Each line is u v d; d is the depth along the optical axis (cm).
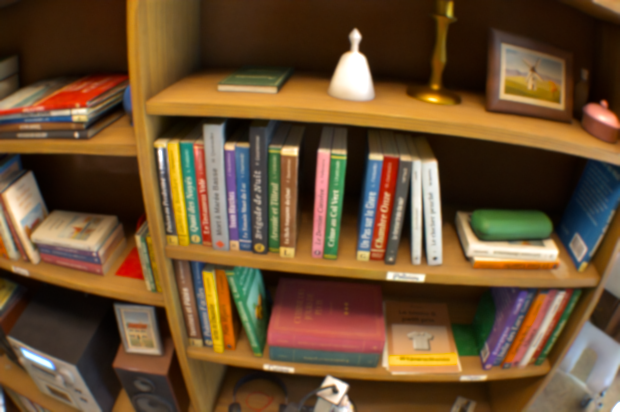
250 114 53.4
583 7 48.7
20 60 75.4
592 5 40.7
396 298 95.6
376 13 66.4
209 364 96.7
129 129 63.0
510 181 78.7
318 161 57.5
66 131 58.8
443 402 106.0
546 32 62.3
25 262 76.9
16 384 94.1
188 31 65.4
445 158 78.2
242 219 63.5
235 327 79.4
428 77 70.9
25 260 76.8
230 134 61.0
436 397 107.8
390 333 85.2
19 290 99.6
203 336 79.3
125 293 72.8
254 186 60.0
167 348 91.7
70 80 70.6
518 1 60.5
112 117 65.9
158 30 54.0
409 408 105.0
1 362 99.7
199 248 66.4
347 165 81.3
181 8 60.5
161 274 68.2
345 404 78.5
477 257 63.7
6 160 74.9
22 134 60.0
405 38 67.9
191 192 62.7
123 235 84.4
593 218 60.7
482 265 63.3
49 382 89.1
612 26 50.8
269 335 75.2
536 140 50.1
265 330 82.8
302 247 67.9
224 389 109.7
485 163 77.6
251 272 78.0
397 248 62.9
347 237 70.9
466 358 78.6
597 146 49.4
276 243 65.4
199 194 62.3
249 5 67.9
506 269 63.6
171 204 63.0
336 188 59.1
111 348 99.8
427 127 51.5
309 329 75.9
